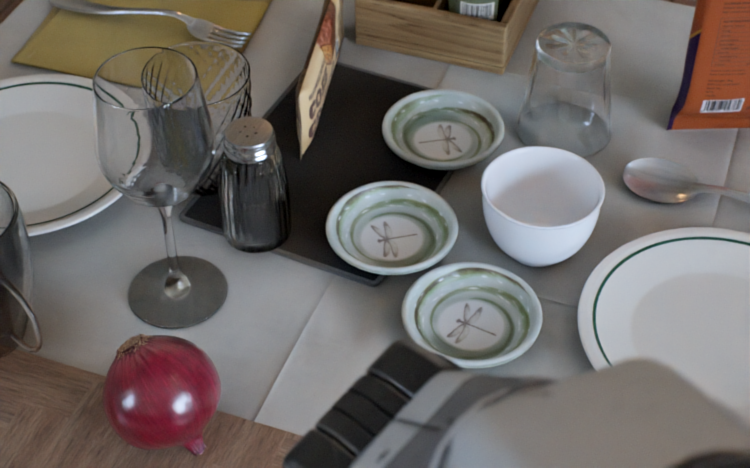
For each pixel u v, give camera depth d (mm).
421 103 1090
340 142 1082
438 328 926
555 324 939
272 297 961
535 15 1214
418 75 1150
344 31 1199
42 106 1112
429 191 1002
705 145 1078
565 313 946
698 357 906
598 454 233
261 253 994
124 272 981
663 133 1090
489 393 289
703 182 1045
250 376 908
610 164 1062
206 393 825
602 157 1069
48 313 952
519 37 1178
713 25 999
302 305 955
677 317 933
